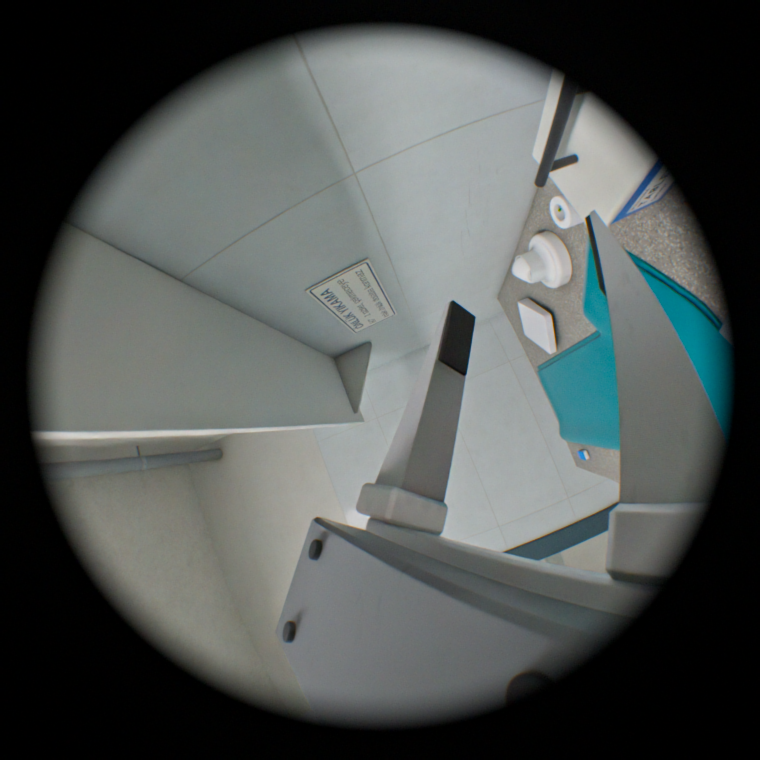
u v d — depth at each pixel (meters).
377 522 0.096
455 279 0.729
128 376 0.245
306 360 0.717
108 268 0.256
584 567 2.026
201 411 0.326
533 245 0.523
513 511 1.083
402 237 0.490
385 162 0.328
